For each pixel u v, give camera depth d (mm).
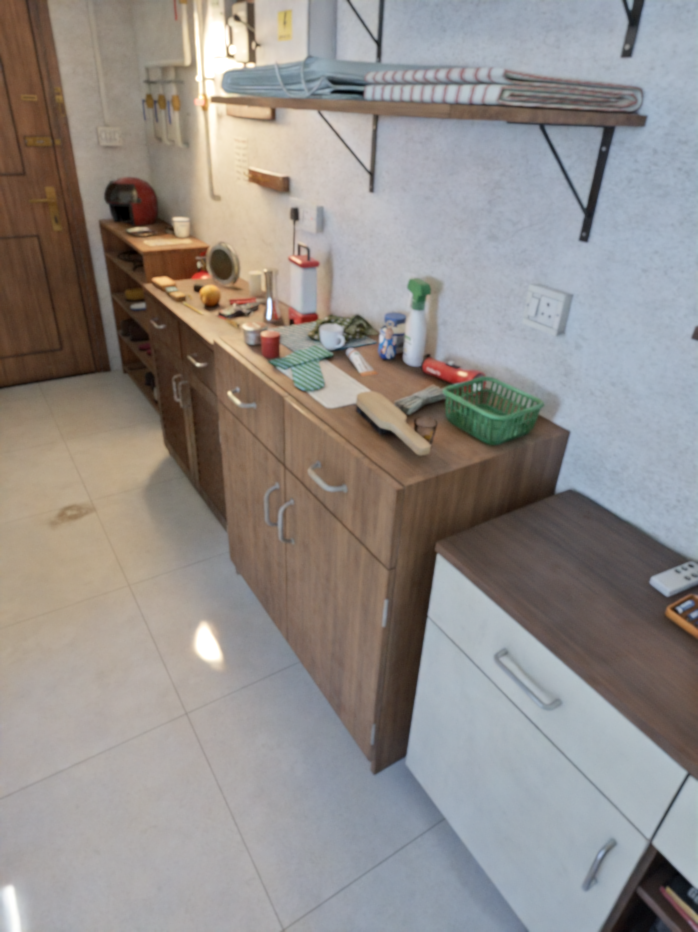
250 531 1861
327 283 2023
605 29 1033
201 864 1350
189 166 2831
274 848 1385
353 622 1376
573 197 1163
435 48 1368
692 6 914
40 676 1764
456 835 1427
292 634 1761
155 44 2821
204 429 2227
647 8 968
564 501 1281
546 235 1237
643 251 1071
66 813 1433
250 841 1396
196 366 1991
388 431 1260
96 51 2967
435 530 1200
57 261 3310
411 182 1546
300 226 2022
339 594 1405
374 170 1658
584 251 1171
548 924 1139
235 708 1700
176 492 2616
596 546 1152
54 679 1758
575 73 1098
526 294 1318
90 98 3050
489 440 1224
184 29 2391
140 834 1399
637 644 941
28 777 1504
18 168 3027
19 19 2776
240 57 1980
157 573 2167
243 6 1883
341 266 1924
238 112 2224
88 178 3204
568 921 1083
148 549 2280
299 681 1788
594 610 1002
